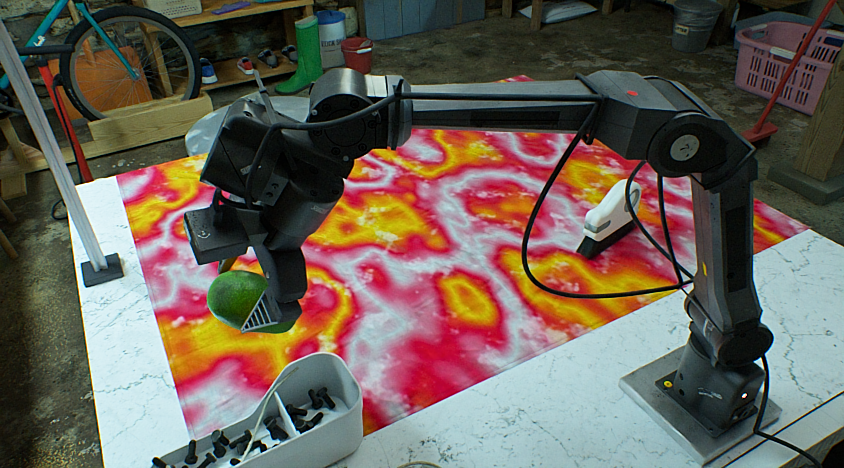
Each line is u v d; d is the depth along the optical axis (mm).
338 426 669
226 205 521
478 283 962
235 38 3674
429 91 484
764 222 1076
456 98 451
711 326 667
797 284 943
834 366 810
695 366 706
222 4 3286
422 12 4164
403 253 1029
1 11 3051
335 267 1002
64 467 1548
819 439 724
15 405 1712
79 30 2602
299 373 741
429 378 808
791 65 2463
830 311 893
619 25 4283
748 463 700
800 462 737
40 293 2099
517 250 1028
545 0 4678
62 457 1571
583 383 797
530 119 484
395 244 1050
